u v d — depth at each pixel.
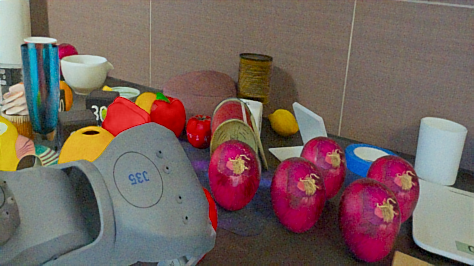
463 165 0.808
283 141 0.870
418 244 0.515
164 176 0.279
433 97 0.812
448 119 0.806
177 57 1.103
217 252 0.485
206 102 0.854
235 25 0.999
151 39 1.135
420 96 0.823
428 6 0.786
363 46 0.859
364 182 0.490
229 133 0.656
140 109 0.722
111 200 0.239
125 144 0.274
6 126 0.529
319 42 0.904
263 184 0.665
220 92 0.875
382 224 0.462
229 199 0.547
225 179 0.541
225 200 0.550
